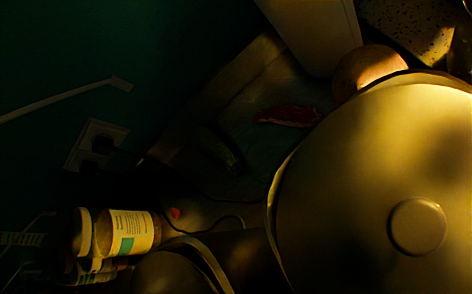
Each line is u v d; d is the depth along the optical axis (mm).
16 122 318
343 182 135
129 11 288
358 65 263
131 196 641
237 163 429
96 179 548
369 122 135
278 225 158
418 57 296
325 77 378
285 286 239
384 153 124
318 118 370
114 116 427
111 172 514
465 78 226
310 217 144
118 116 432
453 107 106
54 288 641
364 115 139
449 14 270
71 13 247
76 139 421
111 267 531
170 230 532
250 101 476
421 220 86
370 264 114
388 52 254
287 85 431
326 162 146
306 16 244
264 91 461
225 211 449
